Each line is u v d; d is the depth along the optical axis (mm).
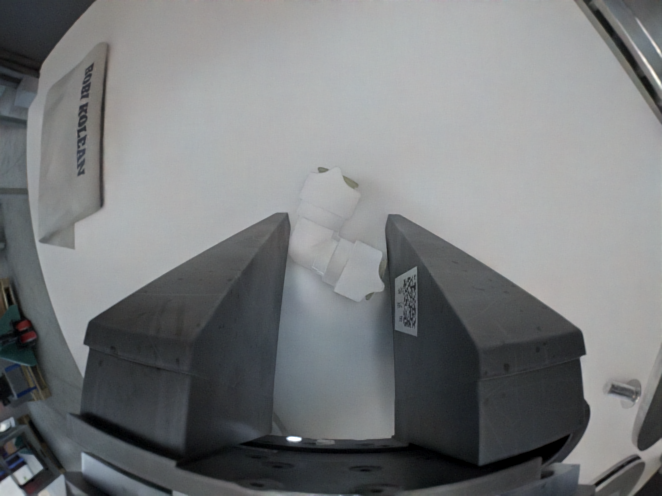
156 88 143
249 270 69
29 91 150
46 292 1279
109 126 150
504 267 127
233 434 52
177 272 62
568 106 112
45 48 147
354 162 132
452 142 125
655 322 108
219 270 64
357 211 134
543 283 124
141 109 145
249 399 66
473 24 115
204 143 141
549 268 123
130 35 143
